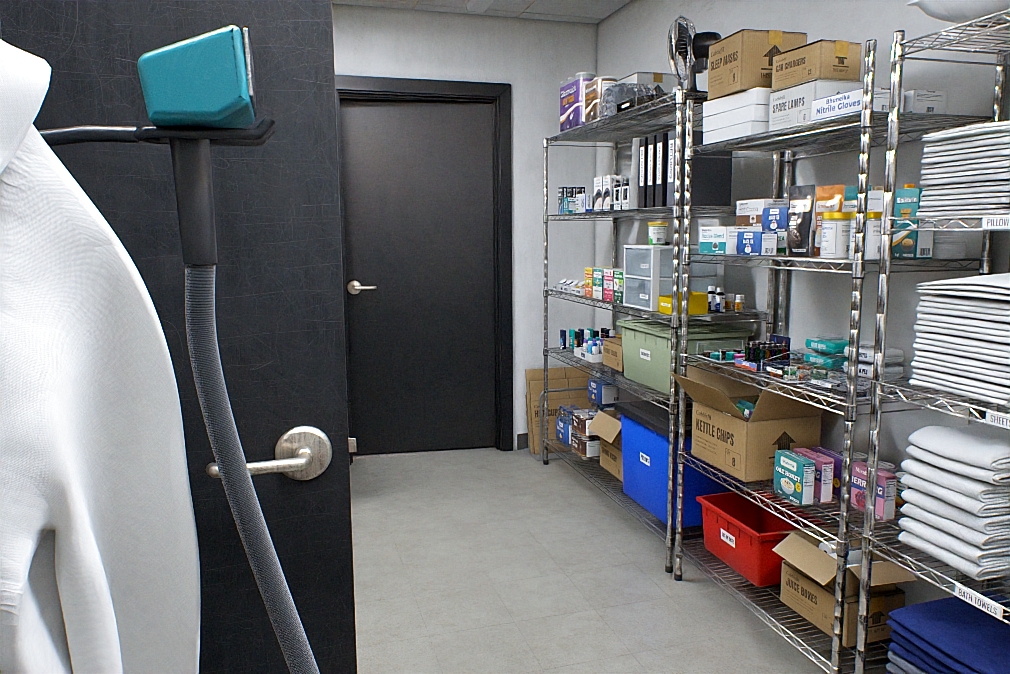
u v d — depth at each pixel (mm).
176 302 1036
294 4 1031
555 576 2990
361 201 4422
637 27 4028
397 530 3463
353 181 4398
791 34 2457
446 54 4294
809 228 2246
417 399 4641
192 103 614
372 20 4155
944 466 1760
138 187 1004
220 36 613
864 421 2568
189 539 637
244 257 1054
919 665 1853
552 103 4511
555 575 2998
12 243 561
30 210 565
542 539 3350
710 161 2966
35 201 566
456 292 4596
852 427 1998
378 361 4566
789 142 2515
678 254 2841
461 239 4558
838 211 2262
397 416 4633
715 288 3163
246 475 717
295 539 1127
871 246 2000
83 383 609
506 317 4583
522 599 2804
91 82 972
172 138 662
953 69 2167
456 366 4658
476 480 4151
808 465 2295
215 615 1107
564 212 4048
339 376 1115
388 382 4594
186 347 1047
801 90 2224
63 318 587
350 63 4151
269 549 726
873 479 1929
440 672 2343
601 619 2656
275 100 1040
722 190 3000
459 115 4457
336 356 1110
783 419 2540
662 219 3862
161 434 625
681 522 2912
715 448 2684
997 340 1631
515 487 4033
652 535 3385
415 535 3404
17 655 555
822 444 2777
